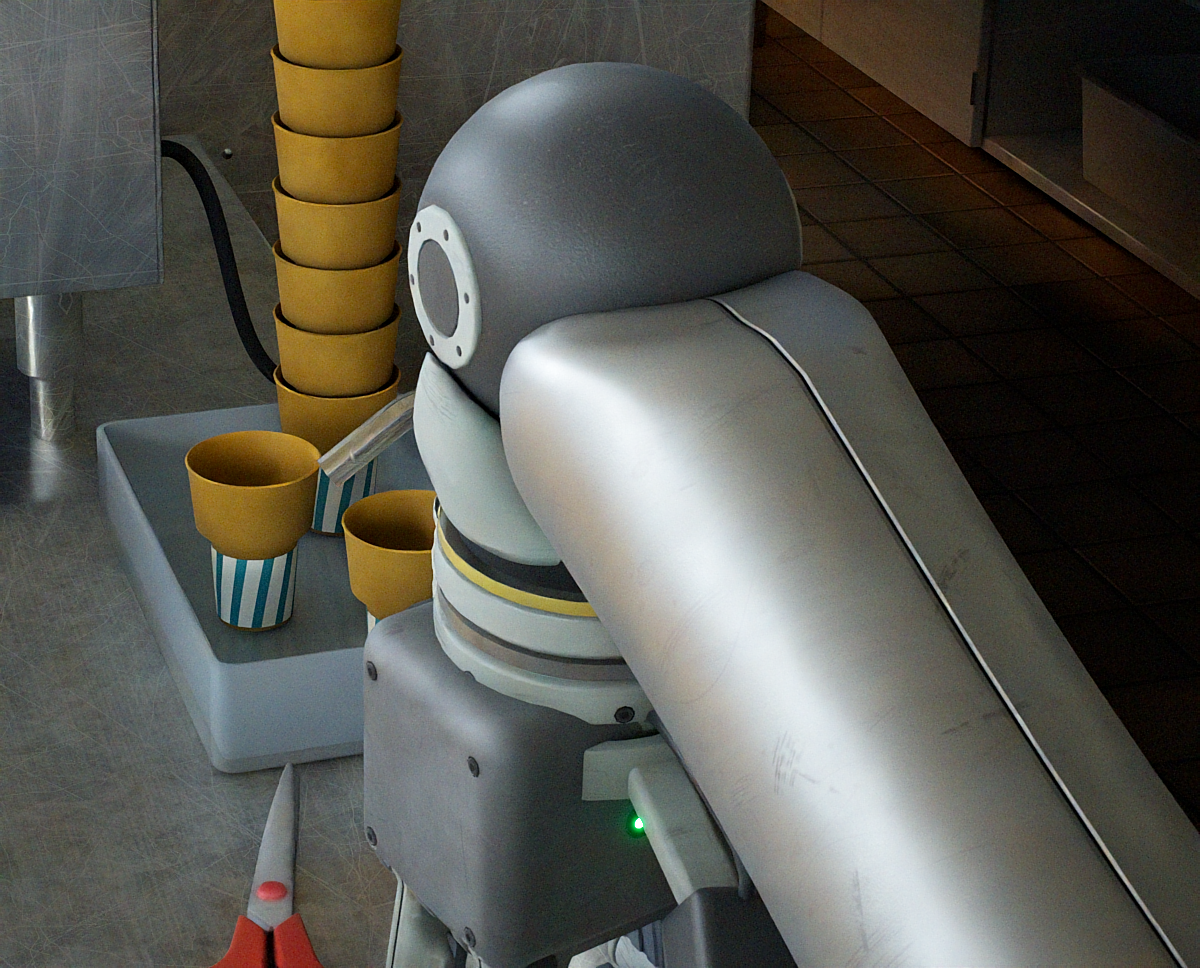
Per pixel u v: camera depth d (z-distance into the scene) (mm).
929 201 4446
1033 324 3981
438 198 526
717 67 2153
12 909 1050
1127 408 3718
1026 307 4041
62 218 1437
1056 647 457
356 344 1279
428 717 562
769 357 484
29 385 1592
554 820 557
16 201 1426
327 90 1232
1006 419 3679
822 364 484
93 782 1132
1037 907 418
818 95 4938
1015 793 430
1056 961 412
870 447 473
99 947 1029
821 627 452
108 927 1040
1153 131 3814
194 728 1172
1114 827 427
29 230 1434
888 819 433
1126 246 3841
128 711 1184
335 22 1220
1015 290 4100
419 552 1147
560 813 557
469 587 554
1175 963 410
